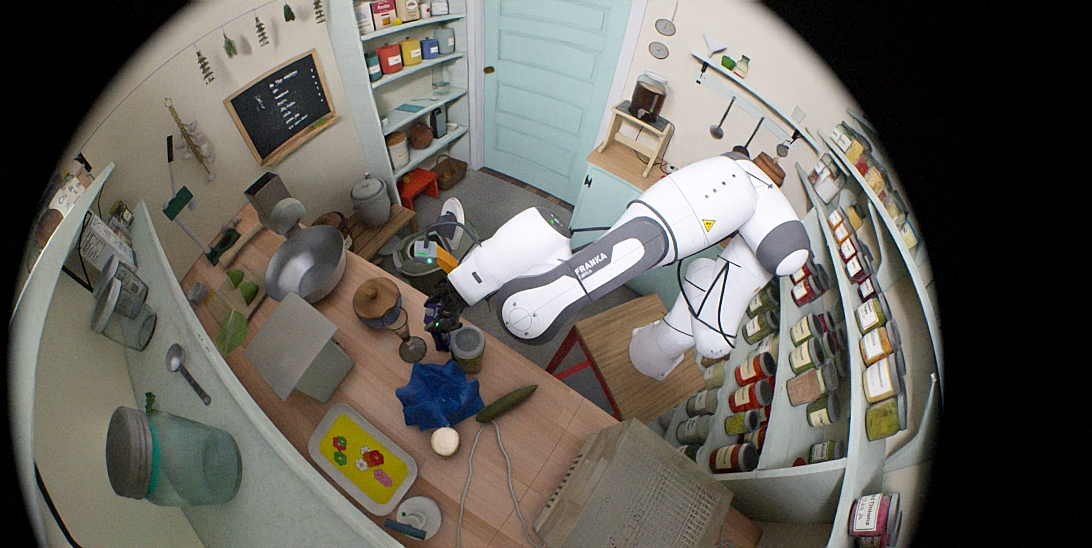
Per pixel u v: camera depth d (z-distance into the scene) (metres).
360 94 1.009
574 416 0.732
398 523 0.516
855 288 0.332
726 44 0.338
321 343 0.590
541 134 1.644
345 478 0.689
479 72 1.334
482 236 1.977
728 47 0.346
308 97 0.878
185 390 0.263
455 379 0.693
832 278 0.573
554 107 1.391
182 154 0.557
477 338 0.657
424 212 2.061
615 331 0.894
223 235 0.982
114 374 0.232
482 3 0.790
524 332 0.397
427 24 0.930
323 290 0.761
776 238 0.220
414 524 0.548
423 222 2.029
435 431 0.656
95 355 0.194
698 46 0.462
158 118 0.323
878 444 0.201
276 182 0.619
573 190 1.941
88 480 0.095
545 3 0.680
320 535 0.223
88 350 0.177
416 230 1.862
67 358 0.117
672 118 0.951
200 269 0.929
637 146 1.167
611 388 0.841
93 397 0.159
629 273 0.312
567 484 0.609
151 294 0.318
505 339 1.747
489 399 0.748
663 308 0.920
